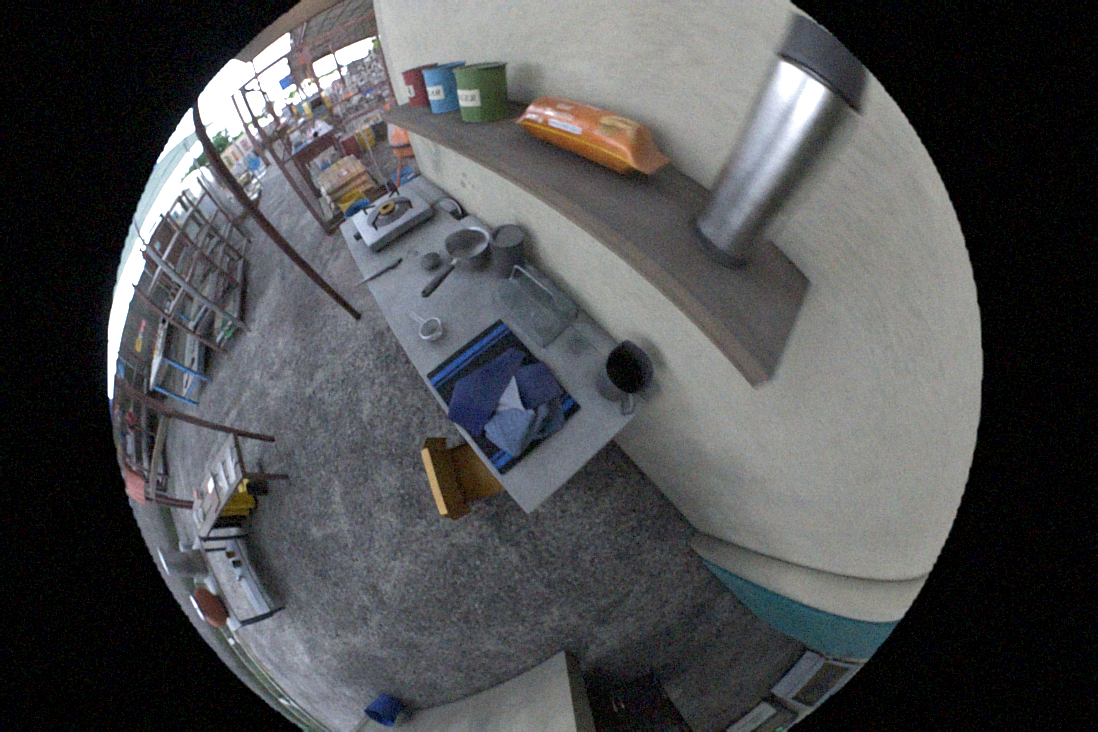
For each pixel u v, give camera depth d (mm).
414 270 817
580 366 707
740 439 521
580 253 596
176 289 732
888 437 166
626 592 1133
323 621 878
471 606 1086
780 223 145
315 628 828
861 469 229
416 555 1180
